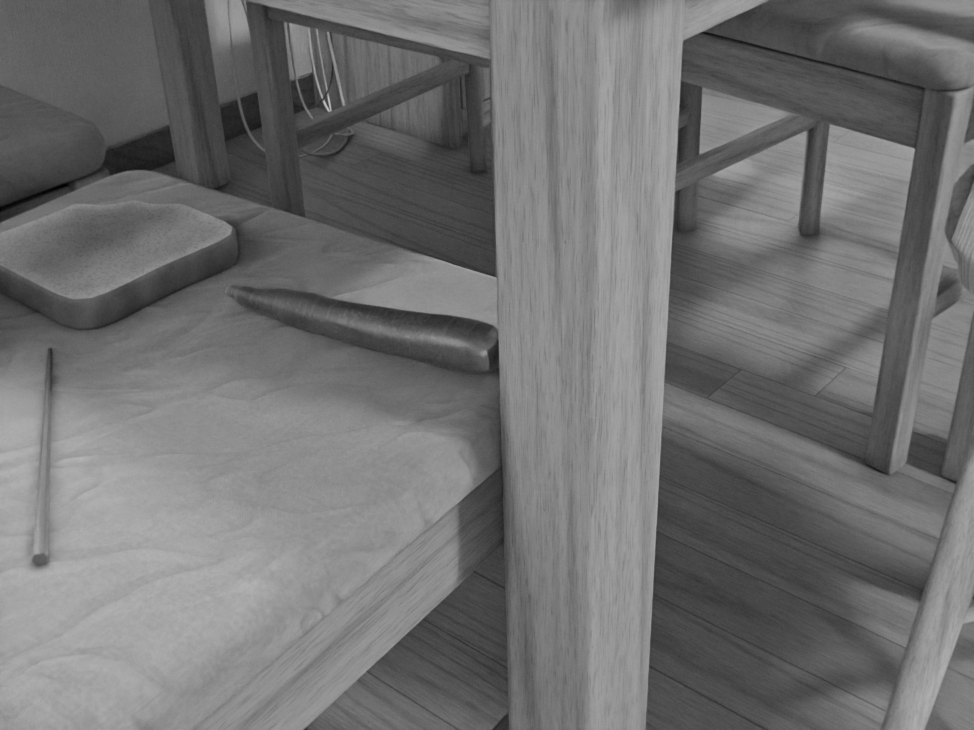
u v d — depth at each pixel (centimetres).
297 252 76.3
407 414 61.0
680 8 49.6
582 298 52.7
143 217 76.5
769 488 125.8
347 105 169.1
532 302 54.7
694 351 148.4
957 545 80.3
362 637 58.3
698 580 114.6
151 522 54.5
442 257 170.9
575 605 61.9
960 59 104.7
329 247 76.7
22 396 63.4
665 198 53.6
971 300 156.8
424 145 205.2
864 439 132.4
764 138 157.1
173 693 47.1
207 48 182.5
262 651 50.4
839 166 193.1
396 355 65.0
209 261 73.2
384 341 64.3
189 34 179.3
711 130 207.1
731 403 138.9
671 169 53.2
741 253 169.4
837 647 107.0
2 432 60.7
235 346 67.0
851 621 109.6
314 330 66.7
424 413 61.1
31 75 178.8
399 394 62.6
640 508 61.6
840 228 174.9
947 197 111.7
